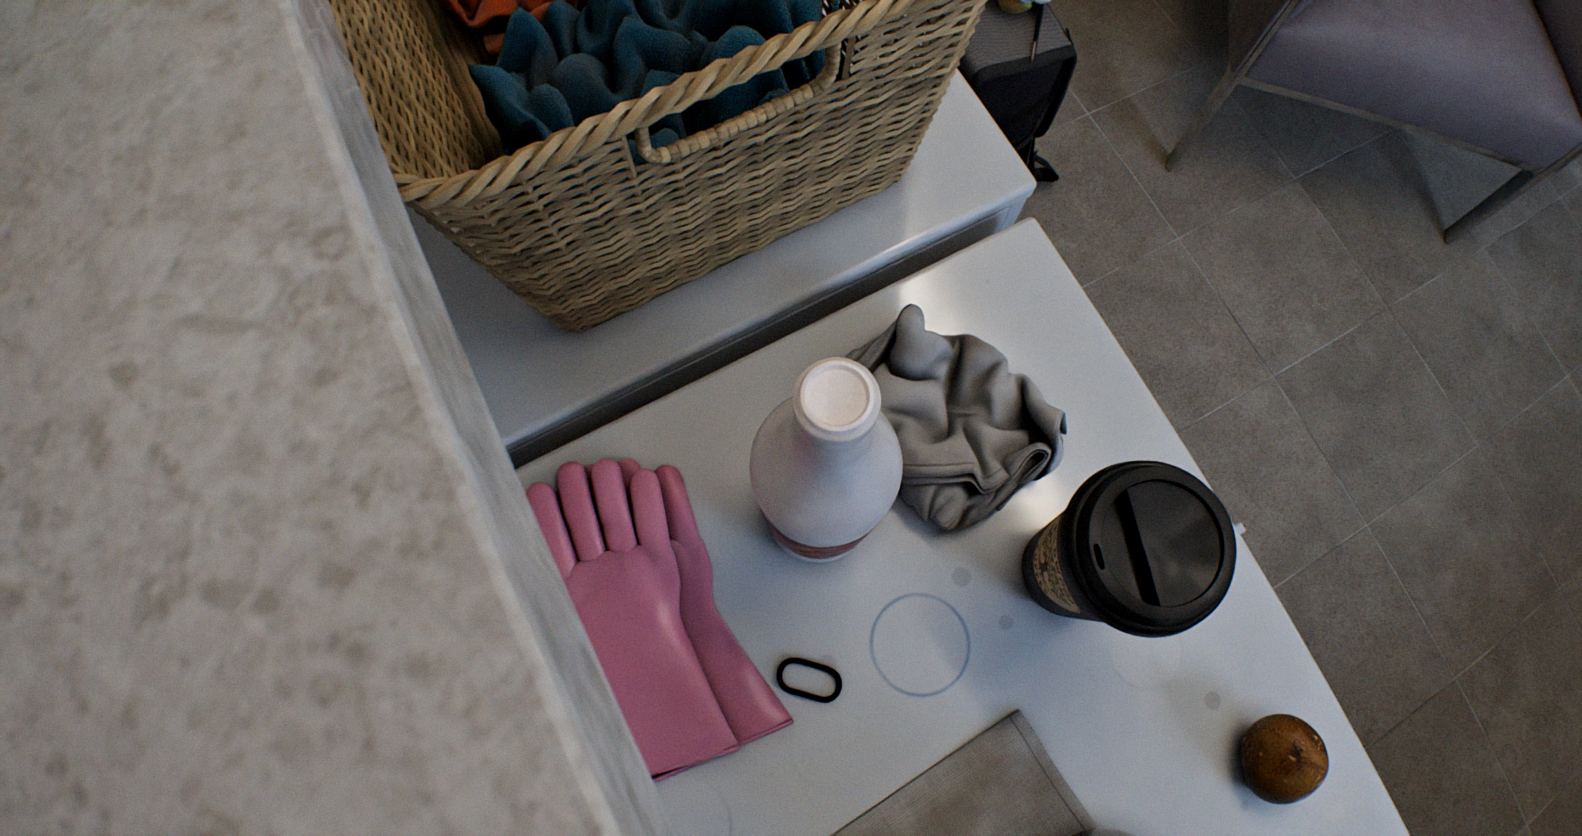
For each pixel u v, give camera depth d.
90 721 0.075
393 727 0.075
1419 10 1.160
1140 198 1.594
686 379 0.652
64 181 0.092
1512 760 1.300
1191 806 0.521
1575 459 1.449
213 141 0.093
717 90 0.384
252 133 0.093
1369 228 1.580
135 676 0.076
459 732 0.075
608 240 0.486
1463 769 1.300
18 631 0.077
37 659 0.076
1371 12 1.171
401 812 0.073
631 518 0.562
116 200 0.091
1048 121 1.285
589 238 0.473
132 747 0.074
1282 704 0.537
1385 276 1.551
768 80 0.539
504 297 0.619
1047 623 0.554
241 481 0.081
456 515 0.080
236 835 0.072
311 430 0.083
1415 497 1.432
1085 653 0.548
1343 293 1.541
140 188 0.091
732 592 0.560
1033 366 0.602
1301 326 1.522
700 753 0.518
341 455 0.082
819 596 0.559
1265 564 1.403
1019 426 0.572
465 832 0.073
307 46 0.097
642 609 0.542
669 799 0.525
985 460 0.542
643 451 0.587
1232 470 1.448
